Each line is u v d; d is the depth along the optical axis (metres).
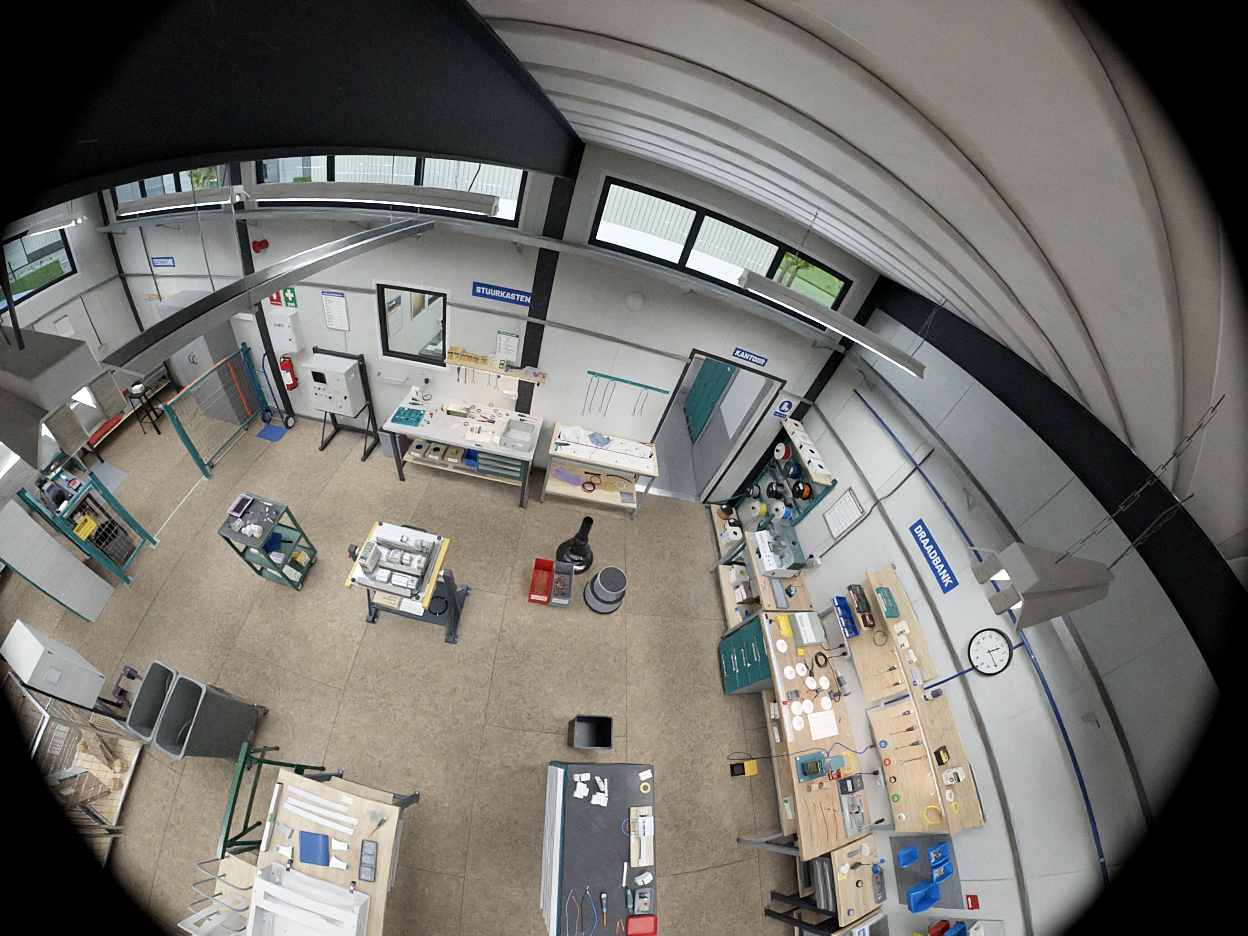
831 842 1.368
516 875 1.464
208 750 0.958
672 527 4.377
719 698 2.898
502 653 2.728
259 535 1.858
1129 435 0.643
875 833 1.383
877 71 0.248
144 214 1.514
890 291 2.514
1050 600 0.359
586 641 3.033
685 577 3.870
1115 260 0.172
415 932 0.938
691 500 4.835
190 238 1.917
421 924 0.997
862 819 1.486
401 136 0.415
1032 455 1.305
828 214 1.376
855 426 2.950
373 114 0.326
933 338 2.059
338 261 1.322
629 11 0.290
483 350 3.262
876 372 2.671
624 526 4.177
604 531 4.039
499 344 3.213
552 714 2.467
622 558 3.835
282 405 3.622
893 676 1.867
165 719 0.818
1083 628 0.798
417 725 2.069
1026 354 1.147
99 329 1.748
